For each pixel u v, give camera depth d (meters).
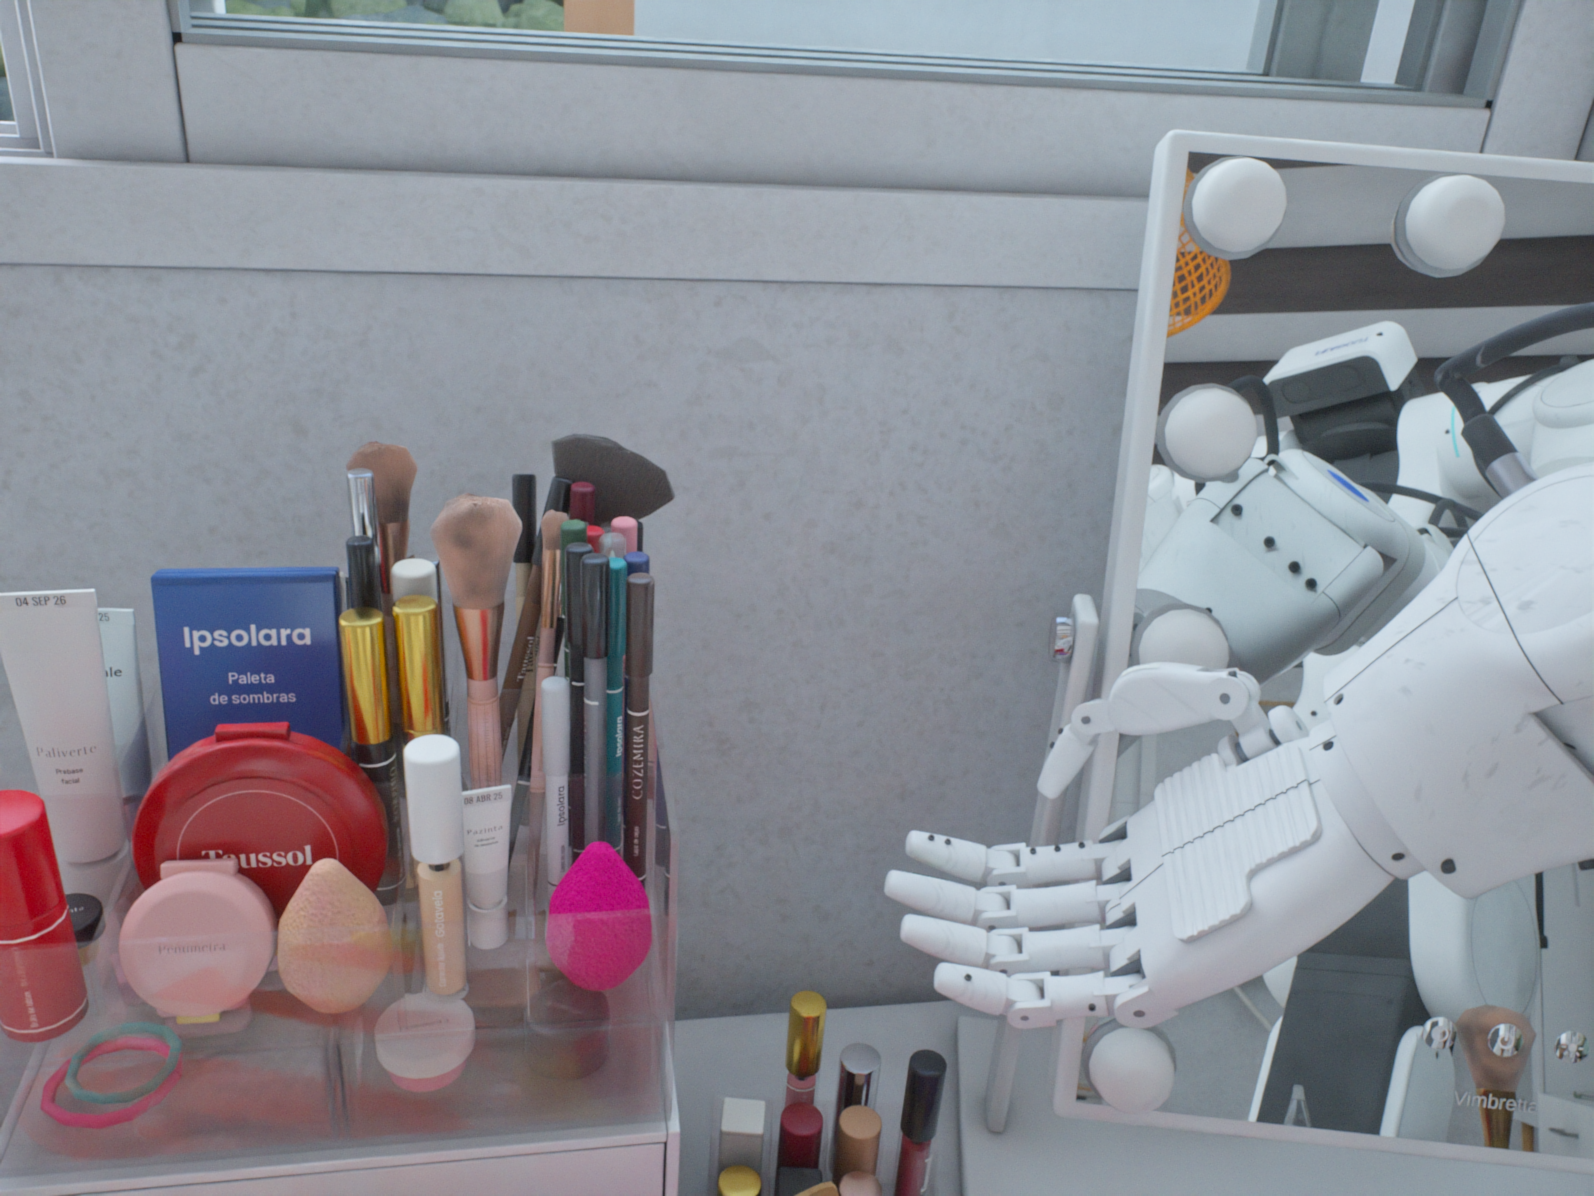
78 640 0.475
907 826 0.789
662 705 0.724
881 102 0.613
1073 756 0.508
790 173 0.621
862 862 0.796
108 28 0.549
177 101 0.566
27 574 0.634
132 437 0.613
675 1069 0.754
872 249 0.625
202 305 0.592
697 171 0.614
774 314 0.636
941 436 0.679
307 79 0.570
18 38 0.608
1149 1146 0.711
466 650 0.486
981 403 0.675
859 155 0.622
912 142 0.624
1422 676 0.388
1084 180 0.645
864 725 0.751
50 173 0.555
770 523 0.686
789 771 0.757
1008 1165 0.694
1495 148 0.671
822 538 0.694
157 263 0.577
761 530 0.686
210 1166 0.479
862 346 0.651
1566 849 0.396
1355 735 0.402
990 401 0.675
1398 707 0.392
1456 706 0.379
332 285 0.597
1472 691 0.375
